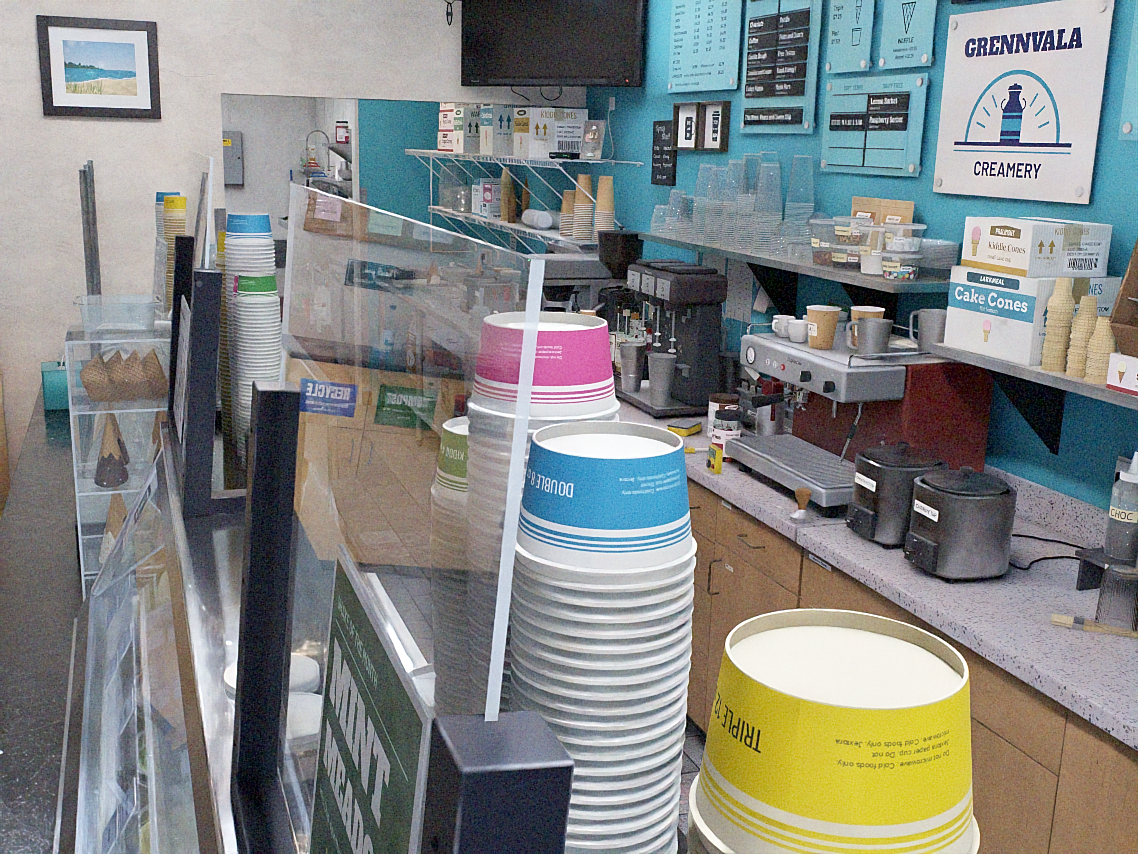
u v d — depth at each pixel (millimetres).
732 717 414
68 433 4143
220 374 2439
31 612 2610
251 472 1019
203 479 1908
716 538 3509
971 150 3264
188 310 2224
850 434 3097
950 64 3326
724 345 4723
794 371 3219
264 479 1014
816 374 3116
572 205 5683
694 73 4797
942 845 400
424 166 8182
